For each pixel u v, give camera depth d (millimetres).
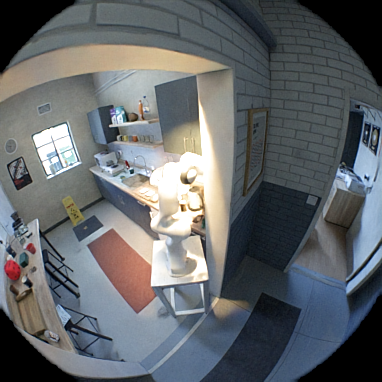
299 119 926
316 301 1187
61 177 2737
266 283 1590
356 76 436
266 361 801
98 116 2371
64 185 2831
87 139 2973
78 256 2164
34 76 151
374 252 900
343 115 666
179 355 1016
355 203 1687
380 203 936
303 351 735
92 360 450
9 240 1252
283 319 1154
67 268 1937
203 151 753
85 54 176
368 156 1589
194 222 1421
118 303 1532
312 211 1153
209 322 1310
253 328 1163
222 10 332
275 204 1397
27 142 1963
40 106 1930
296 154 1064
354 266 1151
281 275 1631
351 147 2762
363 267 958
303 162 1053
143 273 1909
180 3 223
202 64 410
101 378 332
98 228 2754
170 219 882
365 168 1704
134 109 2128
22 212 2140
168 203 782
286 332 1014
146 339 1168
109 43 171
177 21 251
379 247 758
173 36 266
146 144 2009
